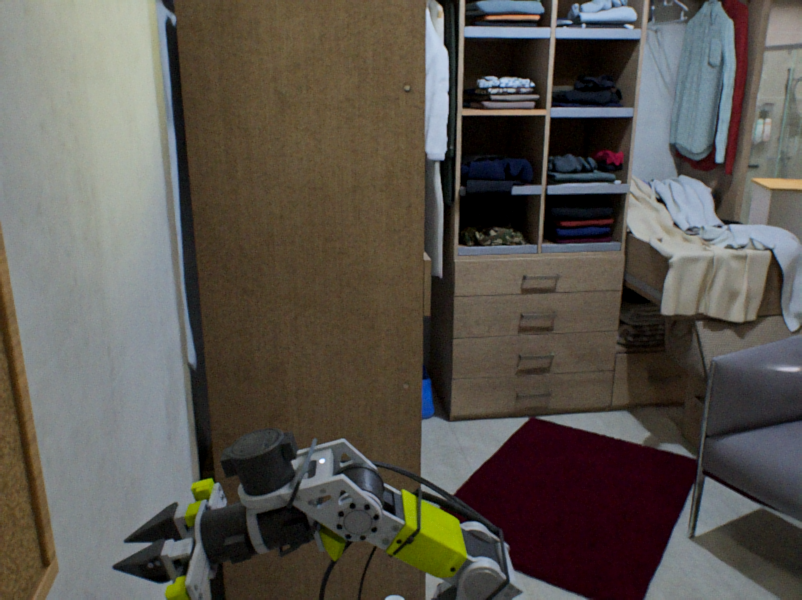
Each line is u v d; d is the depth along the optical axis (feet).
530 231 11.474
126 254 3.403
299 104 5.449
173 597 2.186
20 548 1.928
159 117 4.376
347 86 5.460
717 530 8.969
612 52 11.365
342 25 5.326
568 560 8.307
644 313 11.972
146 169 3.935
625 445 10.954
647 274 10.726
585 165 10.789
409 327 6.117
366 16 5.331
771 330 10.171
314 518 2.291
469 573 2.395
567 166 10.796
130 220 3.512
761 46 10.692
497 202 11.368
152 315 3.935
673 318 10.039
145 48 4.042
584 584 7.894
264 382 6.077
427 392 11.832
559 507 9.326
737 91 10.933
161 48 7.634
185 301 8.527
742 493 8.073
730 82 10.814
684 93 12.198
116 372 3.135
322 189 5.664
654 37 12.260
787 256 9.860
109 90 3.212
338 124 5.534
